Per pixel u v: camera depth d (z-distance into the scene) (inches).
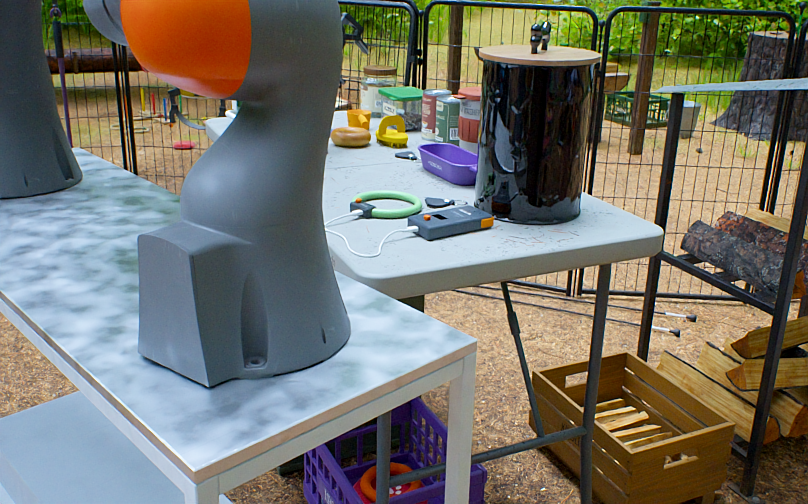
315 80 34.98
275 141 35.19
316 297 37.25
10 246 50.17
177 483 31.21
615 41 295.37
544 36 56.17
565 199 56.86
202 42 31.65
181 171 181.53
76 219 55.26
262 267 35.51
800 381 82.57
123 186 62.85
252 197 34.86
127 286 44.98
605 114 250.98
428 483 77.34
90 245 50.73
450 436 41.81
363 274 47.61
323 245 38.07
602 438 73.83
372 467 76.90
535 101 53.97
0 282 44.99
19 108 58.75
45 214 56.05
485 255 50.92
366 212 56.85
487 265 50.34
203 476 30.02
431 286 48.98
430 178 67.59
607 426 82.57
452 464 42.16
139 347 37.28
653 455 71.59
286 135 35.22
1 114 58.29
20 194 59.22
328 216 57.32
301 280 36.55
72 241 51.30
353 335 40.11
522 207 56.47
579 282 121.25
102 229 53.55
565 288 122.44
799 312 100.76
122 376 35.80
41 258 48.47
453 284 49.65
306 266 36.73
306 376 36.19
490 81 55.66
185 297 34.15
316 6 33.90
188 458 30.30
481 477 67.16
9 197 58.99
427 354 38.46
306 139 35.53
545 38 56.74
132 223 54.85
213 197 35.02
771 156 113.52
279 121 35.22
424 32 118.30
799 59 109.25
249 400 34.19
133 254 49.52
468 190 64.54
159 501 58.96
